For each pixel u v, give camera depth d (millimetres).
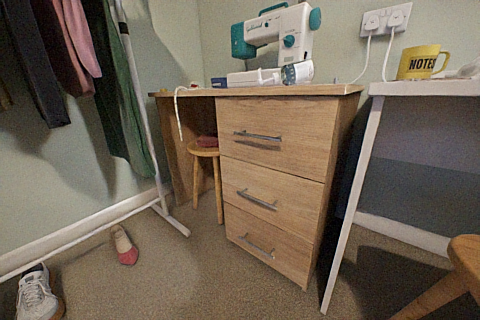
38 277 611
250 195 640
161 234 924
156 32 1018
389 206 833
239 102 540
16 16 354
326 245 828
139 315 582
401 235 826
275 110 472
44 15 583
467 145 569
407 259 741
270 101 473
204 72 1337
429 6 574
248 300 619
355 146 848
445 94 245
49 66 406
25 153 708
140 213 1092
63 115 438
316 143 429
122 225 995
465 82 230
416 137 645
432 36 591
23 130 691
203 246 845
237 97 539
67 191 842
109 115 744
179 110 1002
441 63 597
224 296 633
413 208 775
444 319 539
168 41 1085
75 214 886
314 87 380
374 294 620
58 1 425
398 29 615
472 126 550
